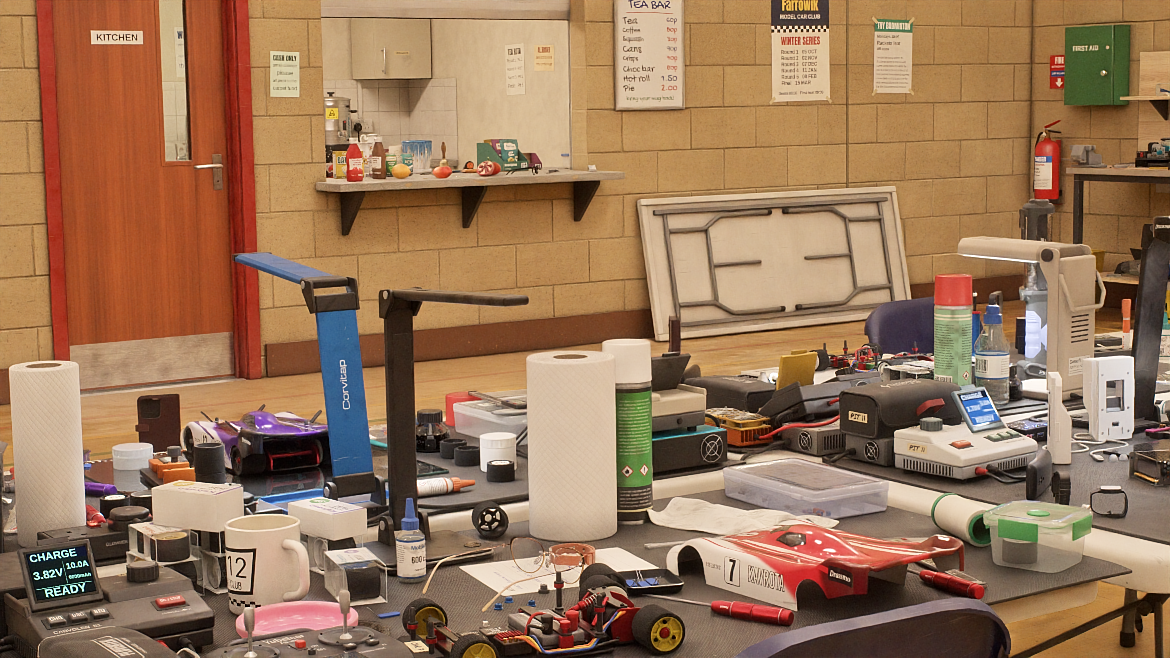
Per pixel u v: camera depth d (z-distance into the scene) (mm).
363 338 9124
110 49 8404
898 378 3368
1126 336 3716
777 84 10440
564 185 9716
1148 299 3006
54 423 2347
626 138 9906
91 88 8372
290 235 8879
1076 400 3369
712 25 10152
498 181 9189
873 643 1871
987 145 11398
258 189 8767
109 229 8479
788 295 10433
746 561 2085
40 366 2395
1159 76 10724
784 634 1795
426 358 9331
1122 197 11042
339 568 2111
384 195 9138
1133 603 2780
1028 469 2546
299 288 8931
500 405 3070
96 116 8397
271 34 8730
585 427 2341
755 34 10326
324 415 7785
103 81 8400
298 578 2055
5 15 8044
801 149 10583
